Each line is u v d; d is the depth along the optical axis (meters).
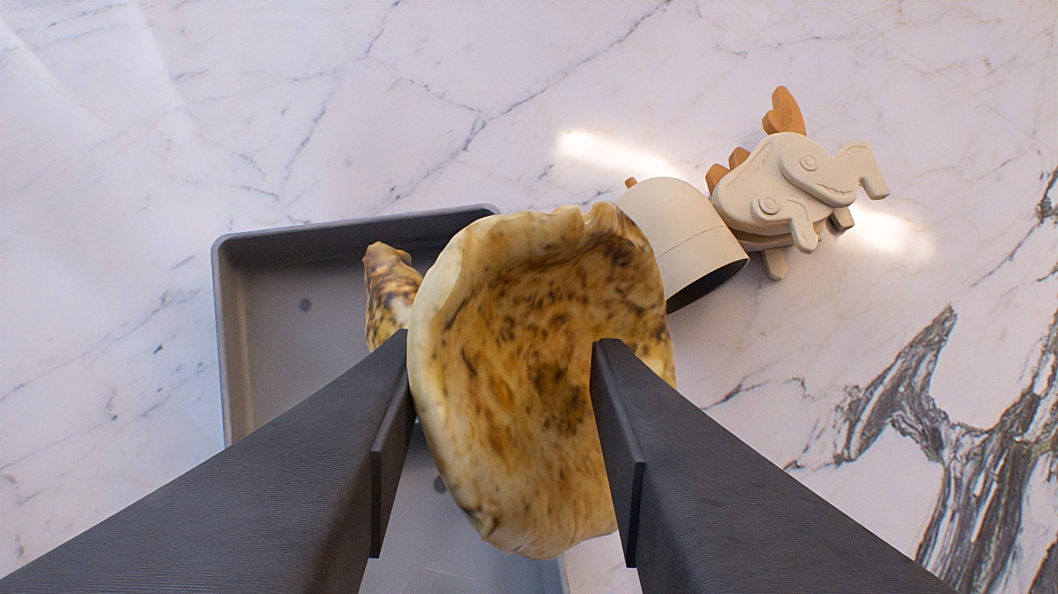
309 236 0.325
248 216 0.350
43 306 0.330
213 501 0.076
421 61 0.382
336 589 0.073
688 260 0.316
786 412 0.350
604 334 0.152
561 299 0.143
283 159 0.360
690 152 0.382
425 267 0.347
